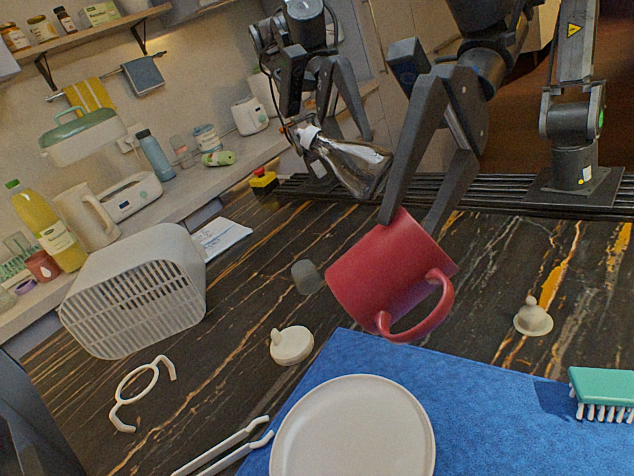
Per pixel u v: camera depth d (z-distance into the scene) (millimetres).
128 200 1374
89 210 1172
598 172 706
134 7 1567
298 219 1065
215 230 1163
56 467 978
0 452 751
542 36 3899
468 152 422
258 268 923
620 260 577
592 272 577
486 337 549
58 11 1404
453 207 426
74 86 1528
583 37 601
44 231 1055
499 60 383
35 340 1063
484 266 668
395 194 342
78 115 1549
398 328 620
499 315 573
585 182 675
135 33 1702
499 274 640
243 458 523
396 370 551
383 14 1905
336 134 649
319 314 713
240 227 1126
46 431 1108
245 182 1437
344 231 928
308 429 511
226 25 2000
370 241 354
